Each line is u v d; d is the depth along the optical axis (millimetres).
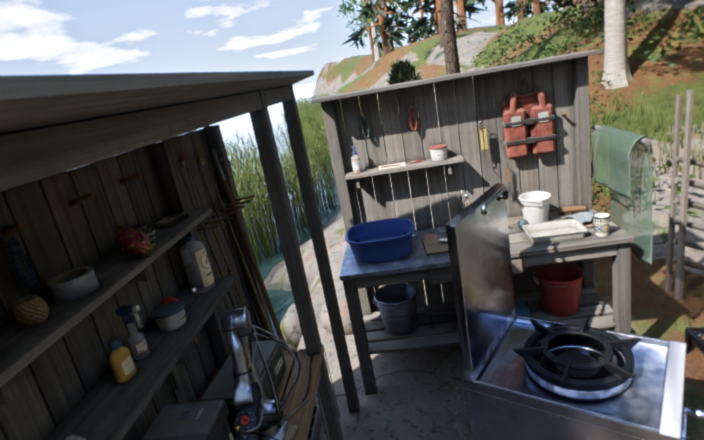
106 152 738
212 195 2240
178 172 1802
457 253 1842
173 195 1782
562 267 2925
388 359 3157
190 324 1520
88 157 694
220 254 2230
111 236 1441
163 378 1264
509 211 3004
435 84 2789
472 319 1981
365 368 2784
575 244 2450
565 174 2910
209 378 1936
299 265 1843
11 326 1006
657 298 3305
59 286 1078
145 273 1340
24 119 538
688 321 2997
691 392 2430
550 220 2836
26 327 985
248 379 1342
